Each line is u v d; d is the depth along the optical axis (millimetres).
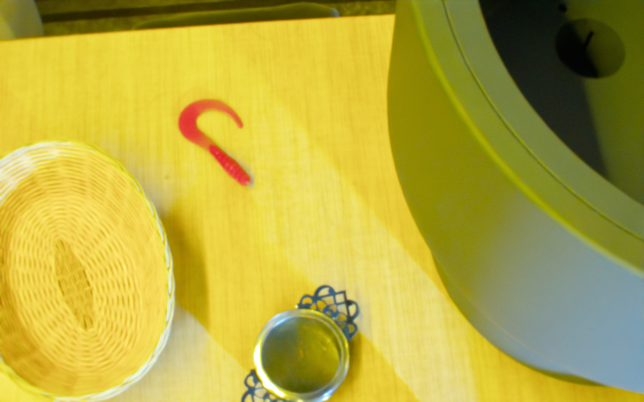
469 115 450
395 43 552
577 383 746
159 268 733
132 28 1764
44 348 744
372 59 869
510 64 691
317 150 828
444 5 479
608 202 437
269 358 735
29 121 831
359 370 749
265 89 852
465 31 473
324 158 825
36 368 714
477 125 448
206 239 790
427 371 751
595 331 500
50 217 789
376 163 825
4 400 728
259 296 772
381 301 773
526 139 448
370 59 869
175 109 840
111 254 778
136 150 822
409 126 543
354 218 803
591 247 427
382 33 881
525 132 450
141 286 764
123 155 820
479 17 481
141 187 747
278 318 739
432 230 576
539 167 440
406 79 523
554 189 436
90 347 745
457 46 467
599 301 465
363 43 875
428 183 544
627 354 508
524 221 455
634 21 712
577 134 668
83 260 776
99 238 783
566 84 685
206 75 856
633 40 704
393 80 574
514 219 462
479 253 527
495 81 463
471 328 766
